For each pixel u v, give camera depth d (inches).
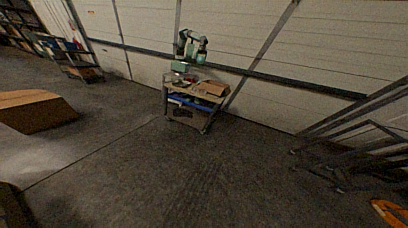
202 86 41.34
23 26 148.92
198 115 64.46
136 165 36.95
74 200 26.87
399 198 42.36
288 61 48.37
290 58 47.47
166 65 79.46
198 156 44.27
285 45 45.69
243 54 54.21
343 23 36.39
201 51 38.31
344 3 34.13
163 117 64.53
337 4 34.76
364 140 56.30
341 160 56.61
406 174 49.64
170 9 56.16
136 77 103.93
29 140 38.54
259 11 42.97
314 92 51.11
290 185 39.70
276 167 45.81
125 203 27.93
